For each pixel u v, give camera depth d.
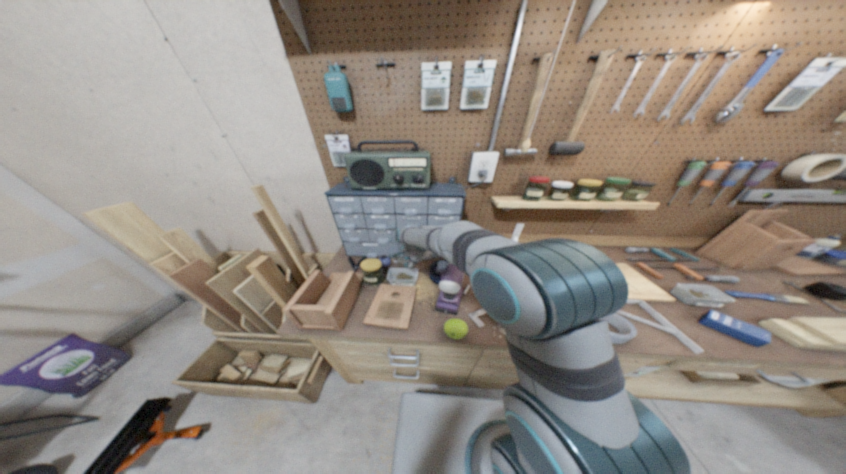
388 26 0.581
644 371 0.750
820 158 0.685
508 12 0.548
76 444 0.980
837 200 0.801
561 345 0.161
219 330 1.251
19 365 0.990
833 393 0.959
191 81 0.724
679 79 0.615
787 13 0.519
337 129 0.773
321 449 0.953
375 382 1.200
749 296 0.734
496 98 0.676
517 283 0.158
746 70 0.593
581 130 0.722
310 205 1.052
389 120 0.741
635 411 0.174
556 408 0.173
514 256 0.168
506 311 0.171
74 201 1.140
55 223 1.167
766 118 0.665
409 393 0.488
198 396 1.149
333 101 0.675
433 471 0.376
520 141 0.725
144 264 1.510
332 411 1.080
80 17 0.632
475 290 0.212
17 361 1.073
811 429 0.991
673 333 0.615
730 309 0.698
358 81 0.670
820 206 0.849
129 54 0.685
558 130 0.727
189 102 0.770
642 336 0.614
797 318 0.606
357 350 0.767
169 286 1.696
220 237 1.259
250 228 1.190
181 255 0.958
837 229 0.915
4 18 0.645
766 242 0.801
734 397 0.965
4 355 1.039
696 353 0.565
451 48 0.603
